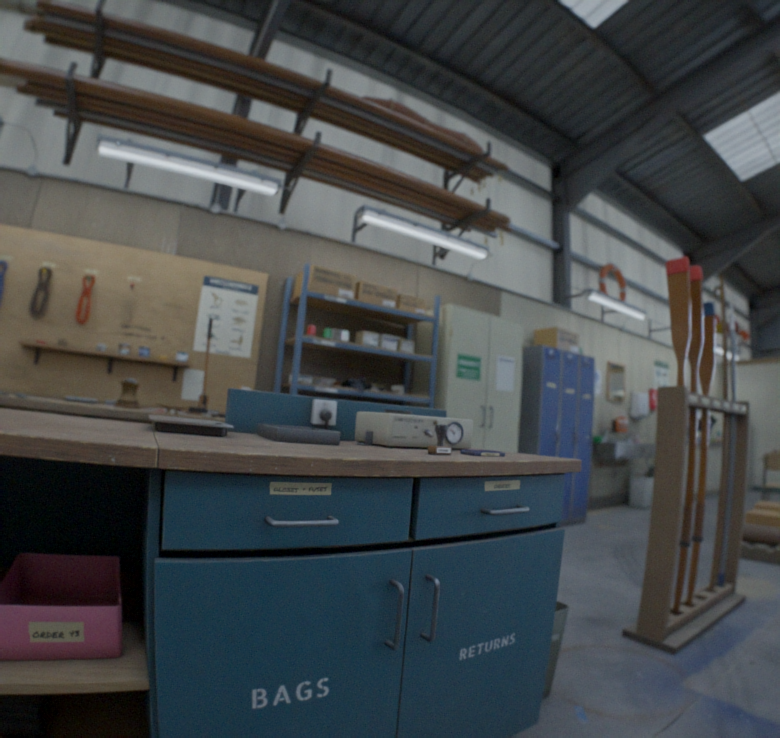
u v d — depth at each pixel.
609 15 3.561
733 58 3.514
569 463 1.166
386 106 3.546
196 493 0.707
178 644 0.662
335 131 4.029
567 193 5.434
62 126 2.763
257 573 0.749
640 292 6.611
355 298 3.416
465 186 4.841
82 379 2.644
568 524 4.406
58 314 2.575
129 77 3.025
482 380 3.768
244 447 0.836
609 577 2.731
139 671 0.663
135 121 2.710
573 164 5.375
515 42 3.953
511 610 1.063
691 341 2.032
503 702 1.039
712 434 7.344
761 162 5.302
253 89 3.186
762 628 1.748
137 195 2.890
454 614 0.968
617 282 6.315
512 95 4.656
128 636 0.775
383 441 1.237
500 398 3.865
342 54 3.929
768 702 1.160
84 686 0.586
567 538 3.854
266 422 1.356
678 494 1.756
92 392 2.674
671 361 6.672
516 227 4.990
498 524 1.049
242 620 0.725
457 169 4.258
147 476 0.808
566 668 1.575
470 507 1.007
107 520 1.102
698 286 2.020
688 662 1.531
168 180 3.215
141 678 0.644
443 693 0.940
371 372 3.821
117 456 0.627
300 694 0.765
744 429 2.296
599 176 4.976
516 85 4.512
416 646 0.910
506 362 3.927
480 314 3.802
